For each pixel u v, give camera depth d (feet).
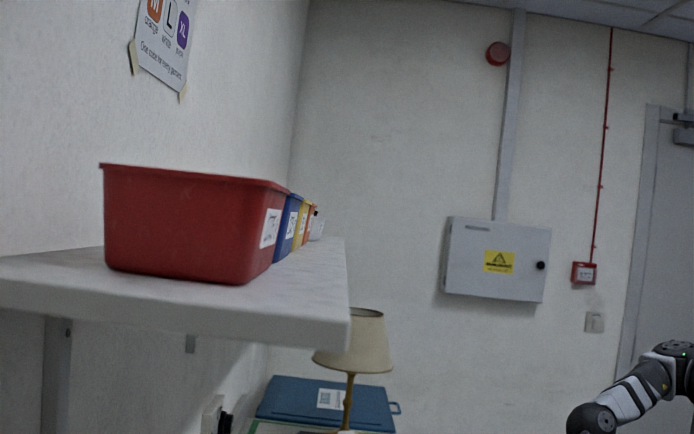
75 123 1.641
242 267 1.283
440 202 8.072
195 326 1.029
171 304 1.028
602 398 3.496
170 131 2.576
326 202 8.070
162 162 2.519
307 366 8.125
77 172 1.698
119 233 1.266
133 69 2.008
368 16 8.007
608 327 8.119
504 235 7.733
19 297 1.027
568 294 8.106
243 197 1.256
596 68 8.027
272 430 5.541
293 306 1.111
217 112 3.439
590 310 8.112
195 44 2.776
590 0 7.199
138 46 2.024
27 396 1.505
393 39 8.015
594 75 8.030
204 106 3.117
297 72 7.649
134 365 2.423
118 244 1.269
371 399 7.161
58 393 1.589
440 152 8.055
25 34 1.297
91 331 1.930
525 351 8.125
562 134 8.051
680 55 8.023
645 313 8.119
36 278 1.048
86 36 1.623
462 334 8.117
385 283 8.098
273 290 1.303
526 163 8.060
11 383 1.414
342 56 8.021
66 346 1.620
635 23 7.726
